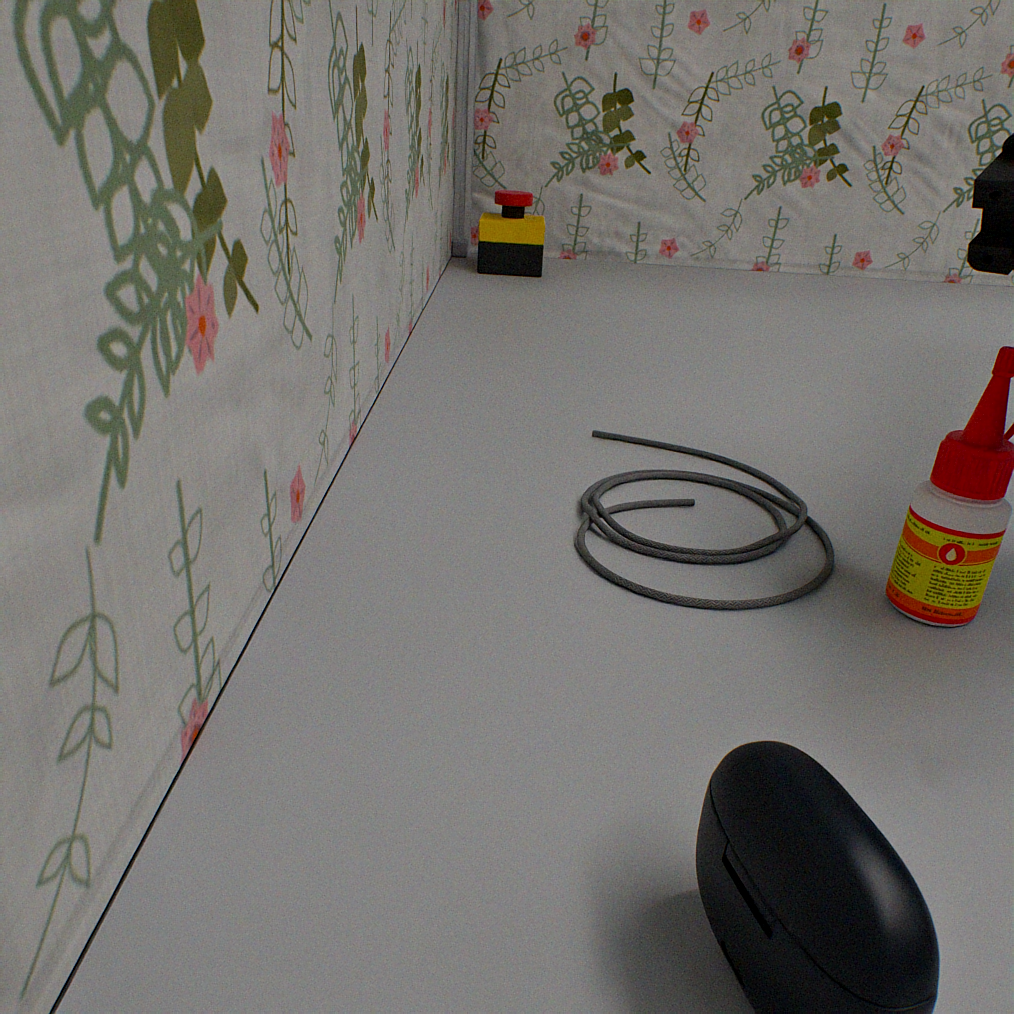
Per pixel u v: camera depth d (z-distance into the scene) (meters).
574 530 0.364
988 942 0.191
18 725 0.148
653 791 0.227
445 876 0.198
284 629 0.285
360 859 0.201
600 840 0.211
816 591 0.329
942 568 0.299
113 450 0.177
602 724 0.251
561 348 0.637
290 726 0.242
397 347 0.586
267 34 0.262
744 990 0.167
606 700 0.261
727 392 0.560
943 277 1.014
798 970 0.147
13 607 0.144
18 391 0.142
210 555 0.239
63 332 0.155
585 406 0.517
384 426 0.465
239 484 0.261
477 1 0.886
